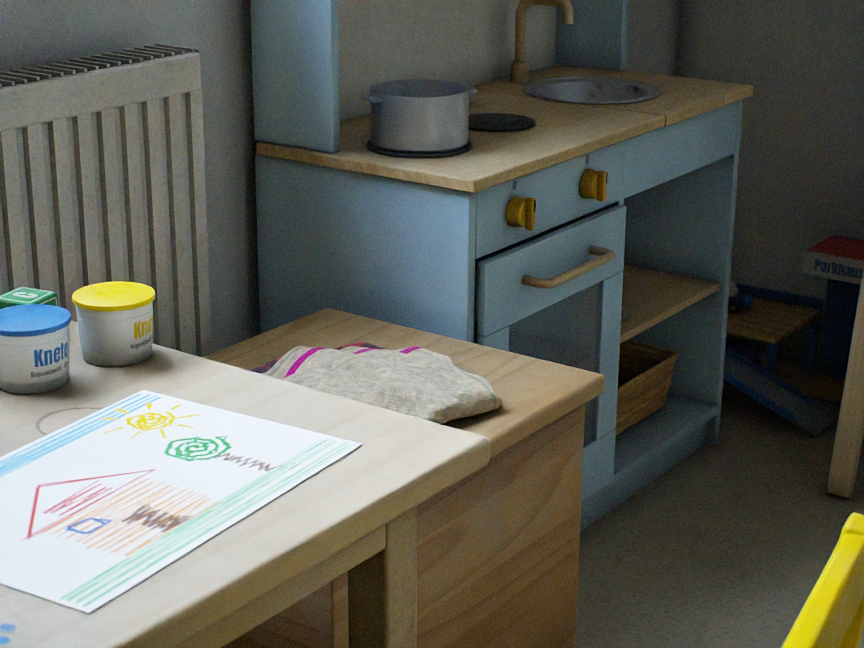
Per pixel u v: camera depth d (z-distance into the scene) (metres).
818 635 0.845
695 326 2.523
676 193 2.480
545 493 1.721
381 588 1.211
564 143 2.002
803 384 2.804
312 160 1.951
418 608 1.556
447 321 1.904
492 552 1.652
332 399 1.280
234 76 1.989
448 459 1.172
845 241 2.741
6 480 1.128
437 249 1.885
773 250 2.934
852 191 2.814
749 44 2.855
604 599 2.085
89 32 1.783
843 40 2.752
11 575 0.995
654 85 2.377
